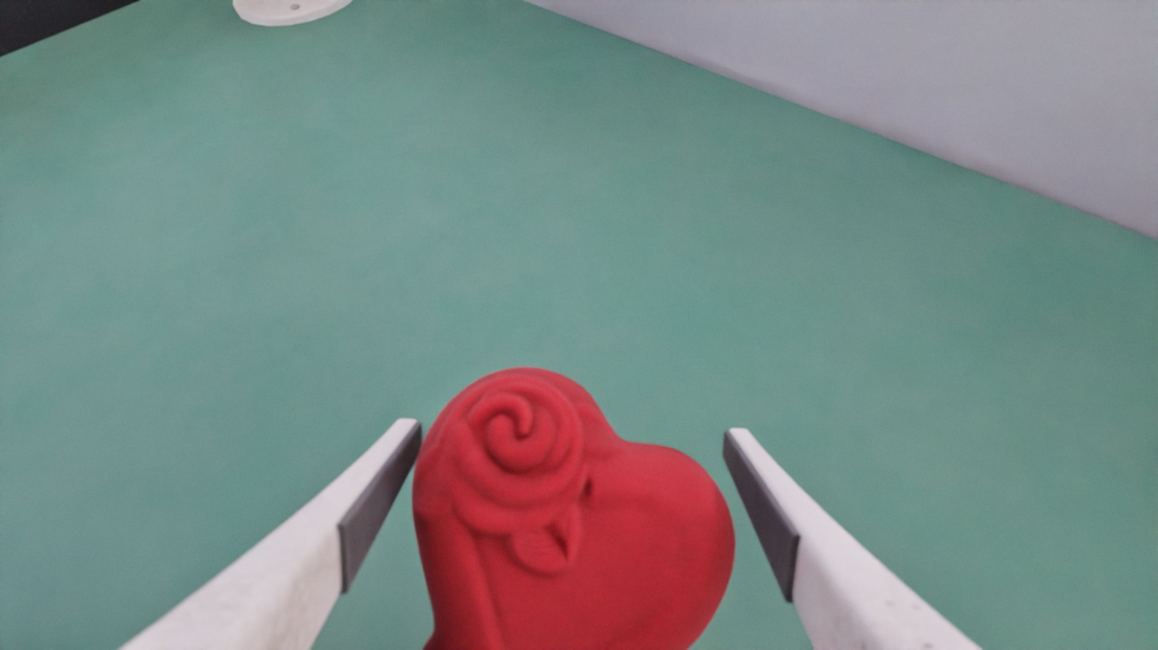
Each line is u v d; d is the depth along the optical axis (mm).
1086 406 215
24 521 209
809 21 322
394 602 187
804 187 292
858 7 301
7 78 396
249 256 283
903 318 242
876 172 296
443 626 96
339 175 316
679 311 250
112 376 245
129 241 294
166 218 303
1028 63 269
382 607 186
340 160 324
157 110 363
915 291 250
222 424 229
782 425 216
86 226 302
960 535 190
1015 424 212
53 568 199
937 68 295
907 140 328
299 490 211
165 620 60
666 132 324
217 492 212
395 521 202
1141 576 180
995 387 221
